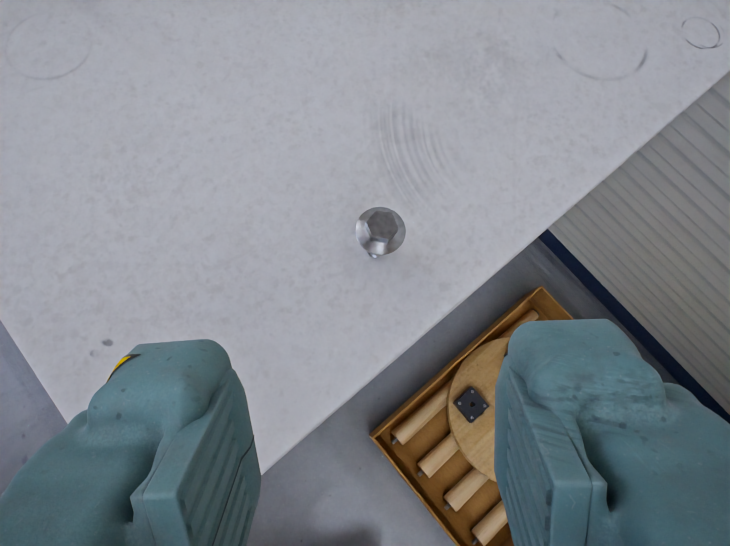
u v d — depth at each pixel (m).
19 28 0.325
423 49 0.339
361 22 0.343
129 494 0.080
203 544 0.080
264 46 0.332
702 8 0.365
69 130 0.305
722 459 0.073
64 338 0.267
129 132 0.307
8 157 0.297
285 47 0.333
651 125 0.331
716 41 0.357
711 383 0.937
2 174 0.294
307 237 0.293
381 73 0.331
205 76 0.323
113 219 0.289
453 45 0.342
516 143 0.321
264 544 0.893
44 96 0.311
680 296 0.856
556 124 0.327
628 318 1.025
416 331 0.280
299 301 0.281
